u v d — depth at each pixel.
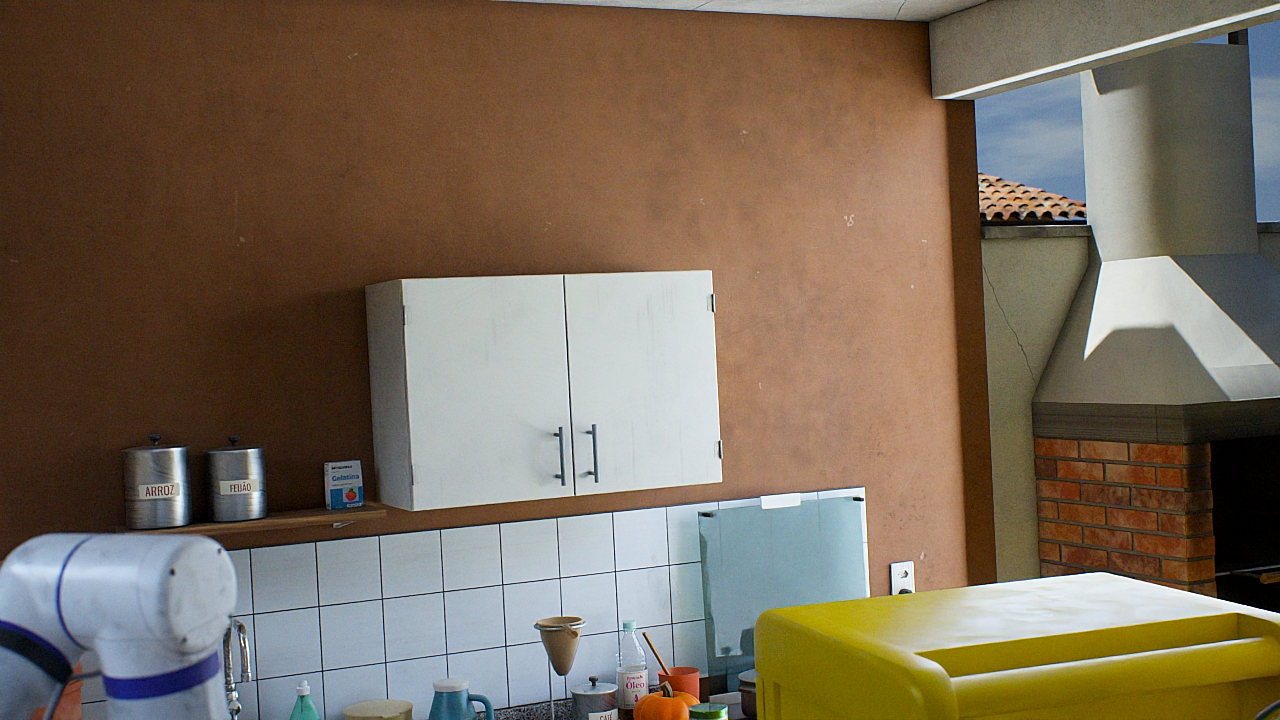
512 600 3.919
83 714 3.490
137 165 3.554
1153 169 4.446
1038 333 4.629
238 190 3.649
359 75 3.771
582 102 4.017
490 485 3.580
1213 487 4.765
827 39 4.328
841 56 4.347
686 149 4.142
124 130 3.542
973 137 4.534
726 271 4.190
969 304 4.524
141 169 3.557
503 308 3.596
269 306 3.677
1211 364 4.207
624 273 3.726
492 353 3.584
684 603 4.122
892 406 4.410
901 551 4.420
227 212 3.638
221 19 3.635
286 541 3.690
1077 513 4.455
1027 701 2.623
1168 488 4.133
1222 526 4.780
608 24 4.049
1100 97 4.625
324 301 3.732
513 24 3.939
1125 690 2.689
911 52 4.445
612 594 4.035
